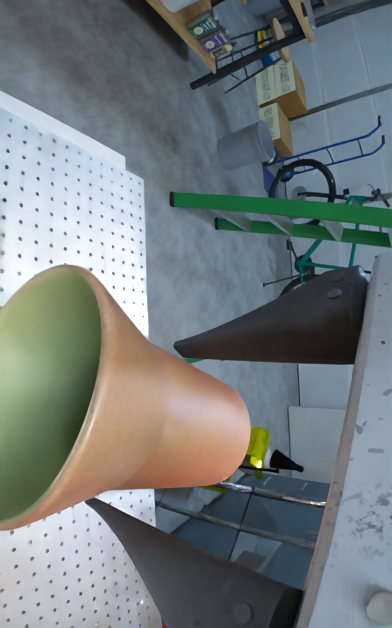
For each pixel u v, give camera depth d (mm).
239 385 2529
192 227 2145
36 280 127
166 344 1833
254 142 2343
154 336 1754
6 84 1140
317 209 1515
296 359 133
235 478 2372
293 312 120
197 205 1856
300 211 1556
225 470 166
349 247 3476
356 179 3448
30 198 476
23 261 462
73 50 1412
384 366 78
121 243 627
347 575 52
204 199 1833
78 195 555
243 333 136
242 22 3328
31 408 143
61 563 463
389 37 3213
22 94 1197
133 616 566
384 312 89
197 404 138
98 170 591
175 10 1722
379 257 107
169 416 121
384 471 62
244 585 65
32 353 145
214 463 153
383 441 66
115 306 101
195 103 2306
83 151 564
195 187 2214
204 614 64
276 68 3324
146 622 591
